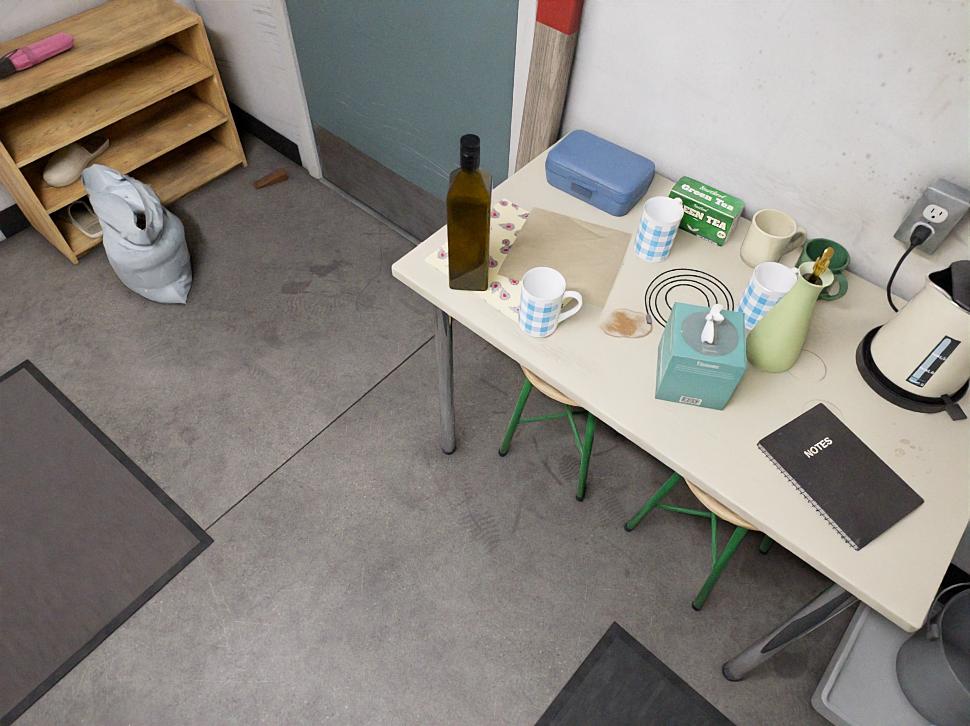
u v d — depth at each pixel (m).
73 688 1.527
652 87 1.397
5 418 1.927
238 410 1.972
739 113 1.305
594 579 1.708
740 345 1.063
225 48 2.470
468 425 1.965
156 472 1.848
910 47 1.052
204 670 1.557
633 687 1.558
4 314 2.158
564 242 1.362
